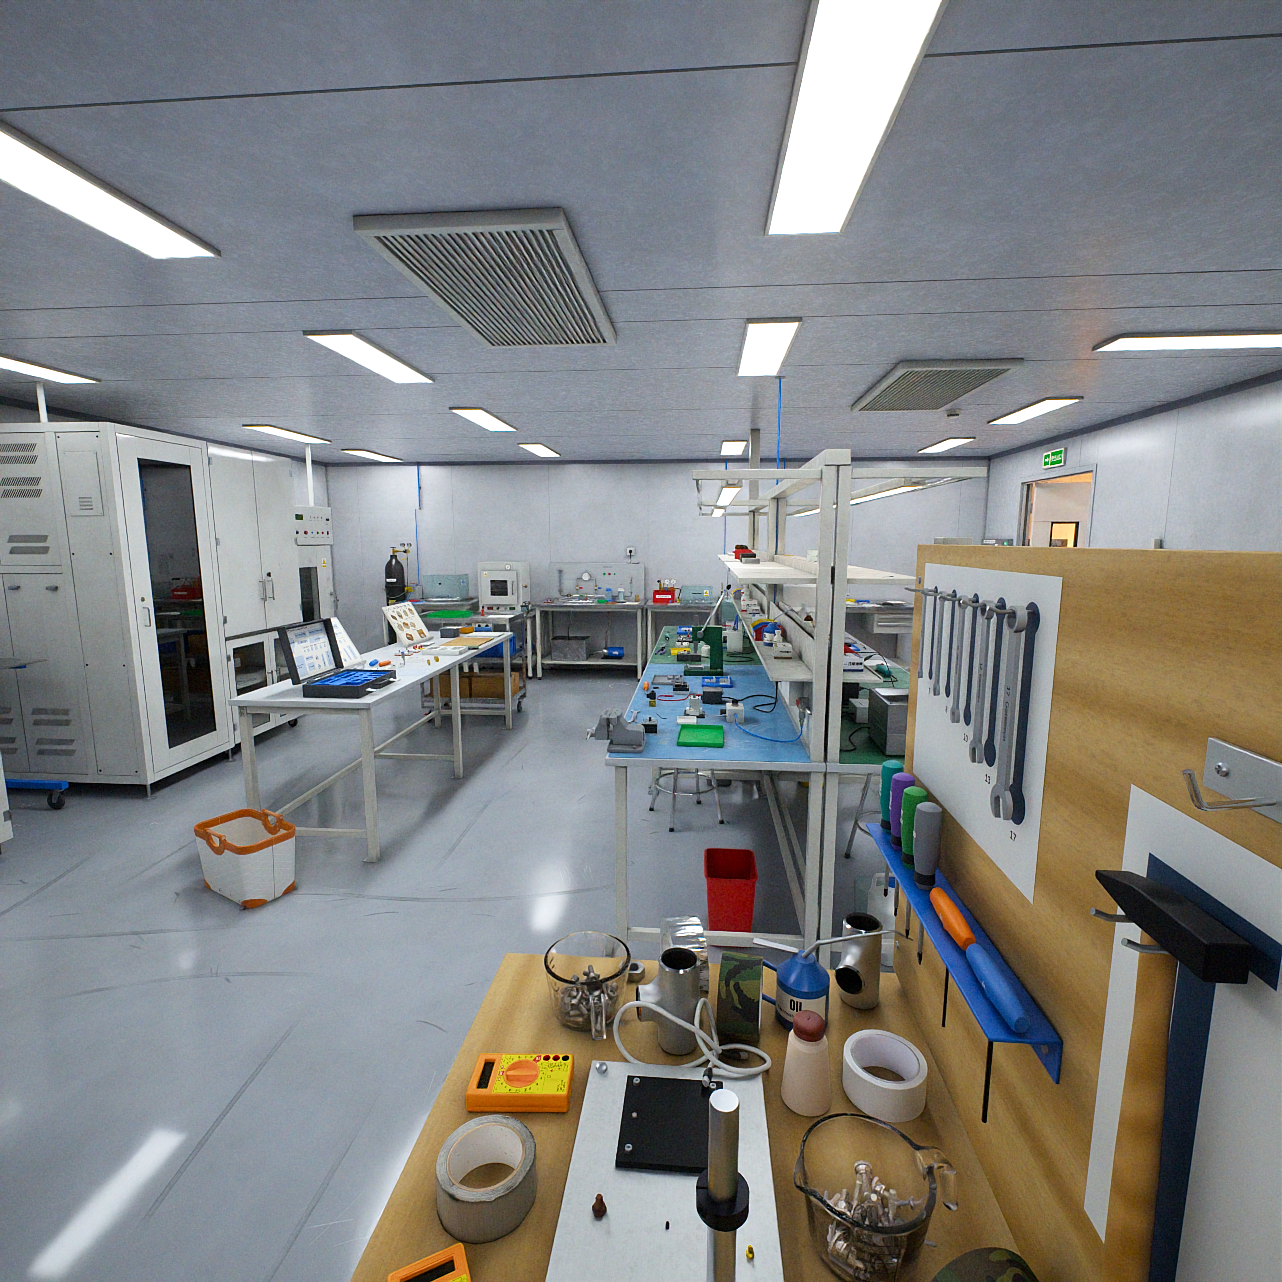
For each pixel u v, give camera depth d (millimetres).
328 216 1911
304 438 5999
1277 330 2950
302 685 3227
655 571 7922
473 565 8097
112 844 3471
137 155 1608
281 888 2964
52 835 3577
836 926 2733
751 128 1503
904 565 7672
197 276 2347
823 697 2264
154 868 3218
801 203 1806
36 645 3969
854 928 1001
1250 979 375
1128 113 1451
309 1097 1896
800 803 4006
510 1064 875
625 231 2005
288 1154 1721
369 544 8168
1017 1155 645
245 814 3194
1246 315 2761
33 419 4548
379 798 4086
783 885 3057
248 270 2295
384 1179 1653
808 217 1885
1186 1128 423
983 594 738
